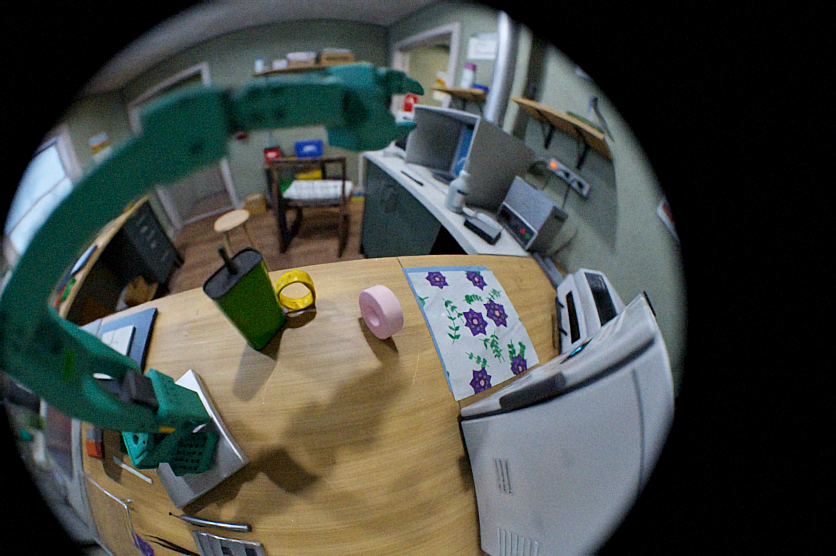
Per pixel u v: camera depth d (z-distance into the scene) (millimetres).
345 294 314
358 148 95
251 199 1909
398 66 728
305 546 125
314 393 233
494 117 329
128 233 809
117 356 82
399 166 744
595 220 214
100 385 52
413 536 130
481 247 411
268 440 200
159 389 110
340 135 94
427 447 196
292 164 1030
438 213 510
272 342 268
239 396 226
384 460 190
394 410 223
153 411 97
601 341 55
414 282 329
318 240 1787
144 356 233
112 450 134
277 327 270
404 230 803
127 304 1071
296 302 297
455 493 157
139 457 96
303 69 785
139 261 1029
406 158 735
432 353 262
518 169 394
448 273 345
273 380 240
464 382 236
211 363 247
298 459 190
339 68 50
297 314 293
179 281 1537
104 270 881
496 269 369
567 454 51
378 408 224
